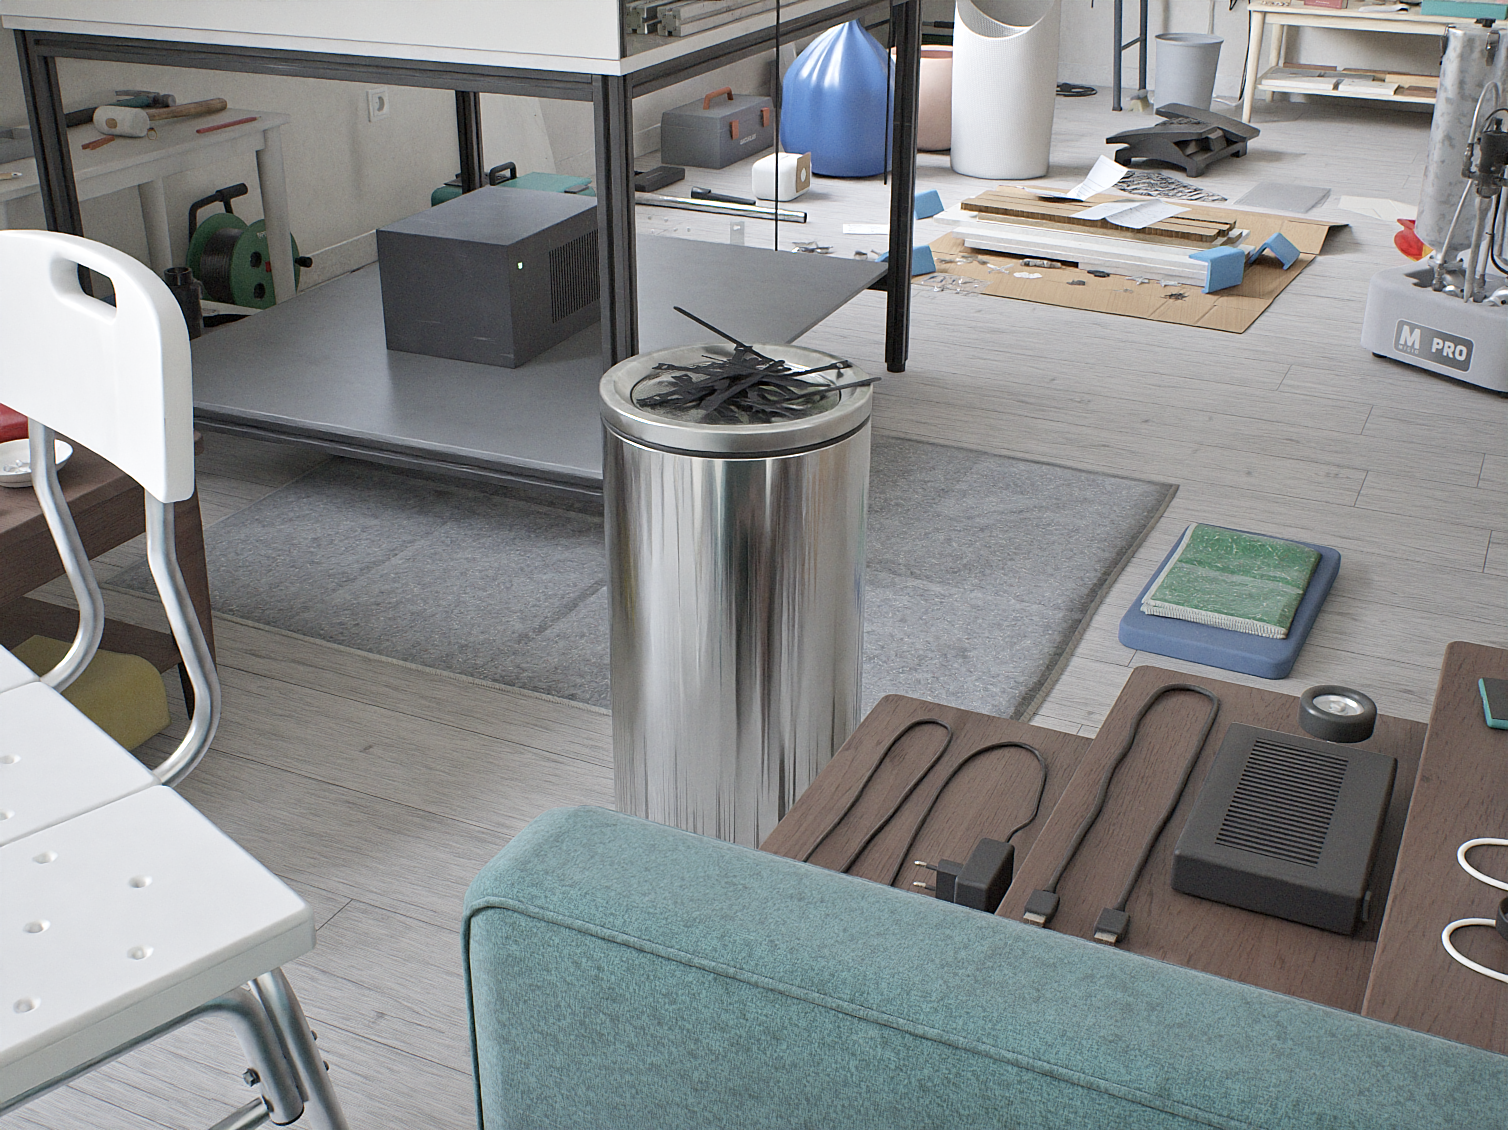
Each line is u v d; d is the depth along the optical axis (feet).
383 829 7.138
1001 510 10.121
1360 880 3.848
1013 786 4.794
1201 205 16.863
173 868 4.195
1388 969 3.458
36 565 6.826
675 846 3.502
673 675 6.233
